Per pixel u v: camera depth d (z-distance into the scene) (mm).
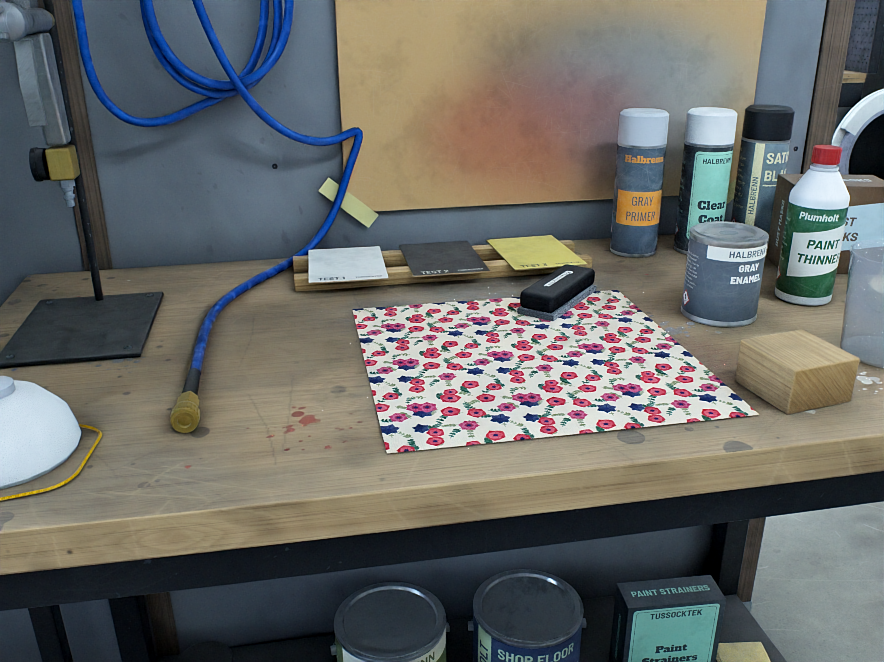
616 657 1332
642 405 748
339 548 682
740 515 749
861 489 764
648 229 1148
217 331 925
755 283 911
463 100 1141
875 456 707
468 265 1072
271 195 1153
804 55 1216
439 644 1181
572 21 1127
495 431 707
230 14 1054
